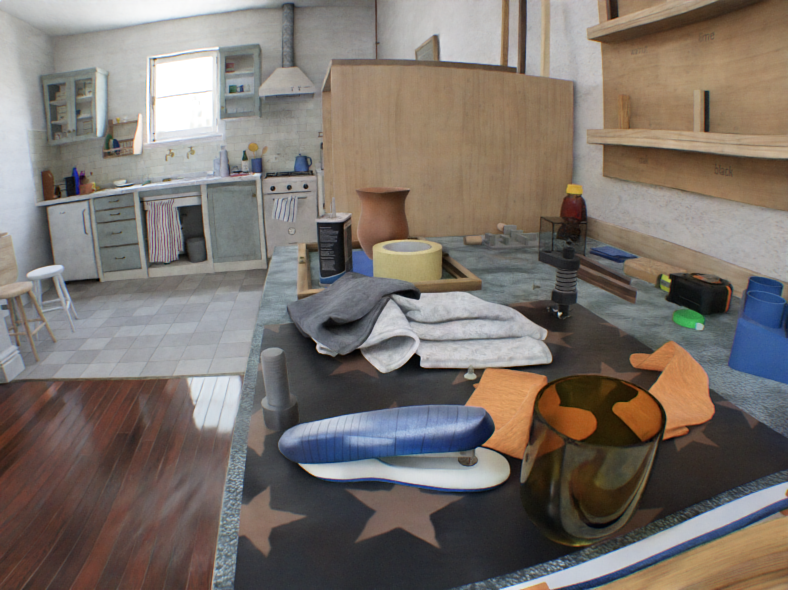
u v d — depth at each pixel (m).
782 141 0.478
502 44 1.444
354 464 0.294
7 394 1.812
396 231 0.838
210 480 1.420
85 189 3.649
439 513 0.263
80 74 3.468
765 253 0.607
